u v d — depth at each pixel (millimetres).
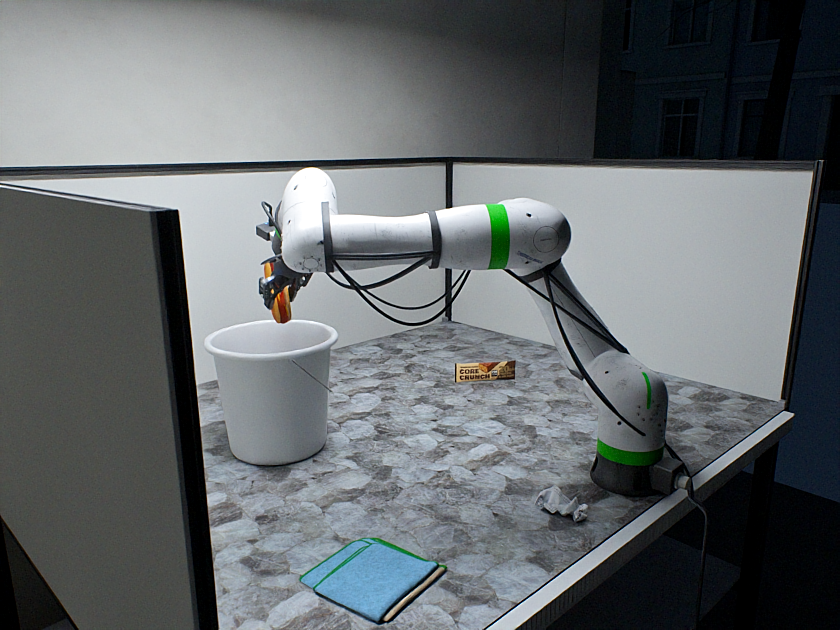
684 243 1991
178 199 1897
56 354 835
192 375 608
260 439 1491
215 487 1432
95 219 649
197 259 1968
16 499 1188
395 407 1856
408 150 2533
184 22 1879
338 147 2310
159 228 563
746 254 1870
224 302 2053
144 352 621
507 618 1038
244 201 2038
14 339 980
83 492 862
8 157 1649
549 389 1984
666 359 2100
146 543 717
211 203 1966
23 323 925
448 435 1676
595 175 2161
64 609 1095
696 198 1941
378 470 1500
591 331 1462
